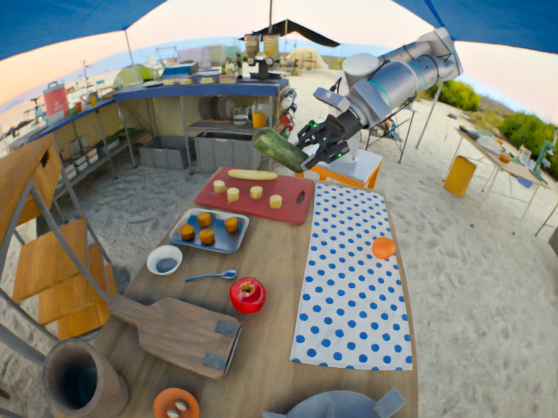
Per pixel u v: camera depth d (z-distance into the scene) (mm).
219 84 1683
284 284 533
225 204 750
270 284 531
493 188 2527
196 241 623
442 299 1213
